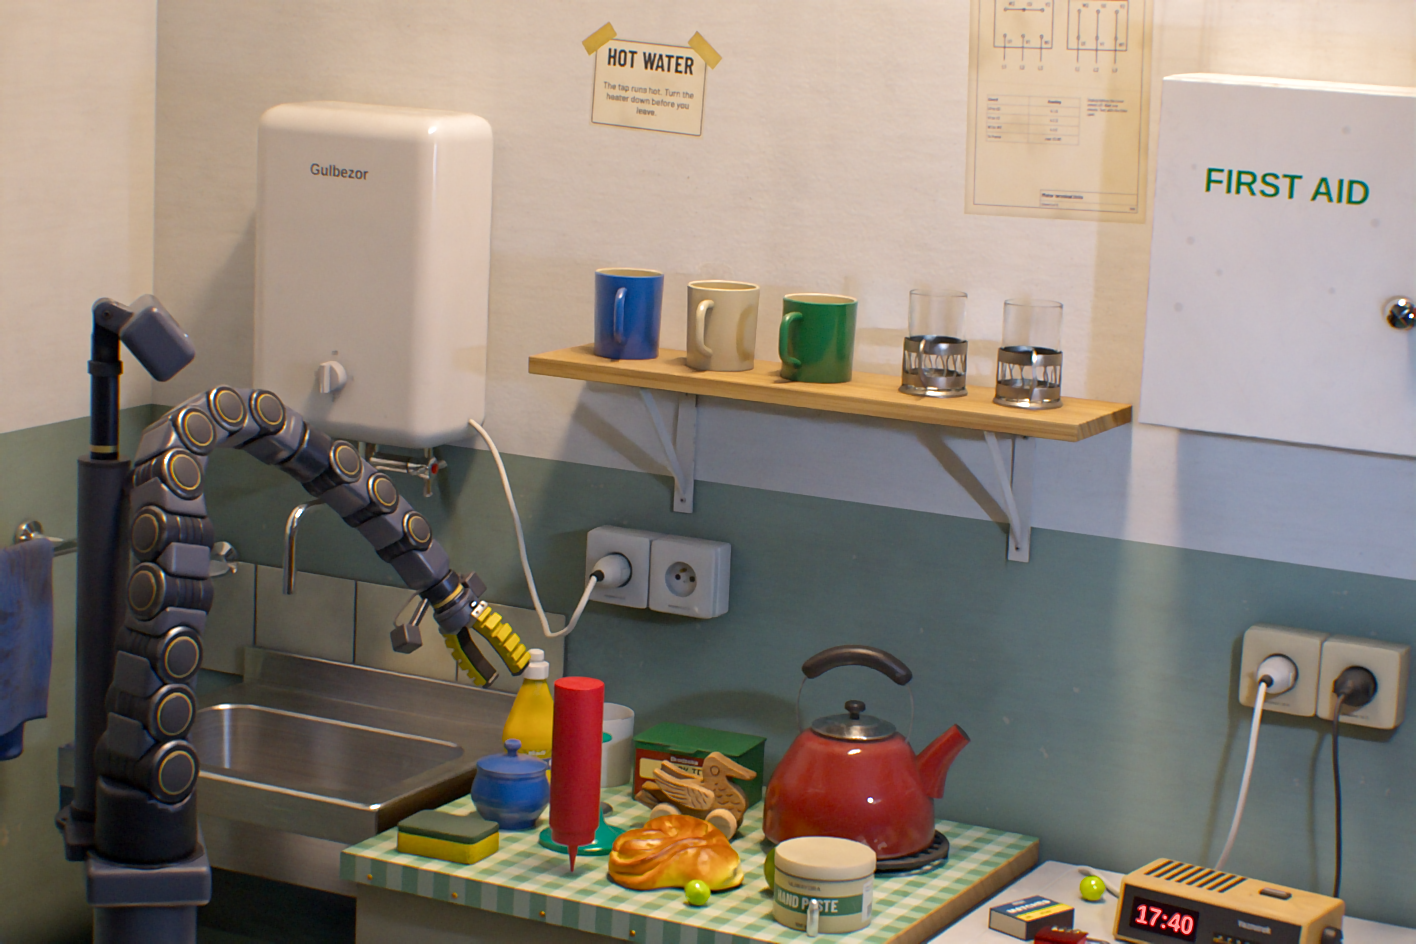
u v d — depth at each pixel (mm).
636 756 3586
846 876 3159
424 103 3766
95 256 3877
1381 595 3314
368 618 3901
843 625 3609
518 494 3783
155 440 3104
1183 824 3452
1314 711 3319
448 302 3653
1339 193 3139
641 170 3645
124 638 3067
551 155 3697
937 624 3554
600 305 3557
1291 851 3400
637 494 3708
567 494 3752
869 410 3367
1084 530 3457
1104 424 3334
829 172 3536
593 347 3639
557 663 3784
